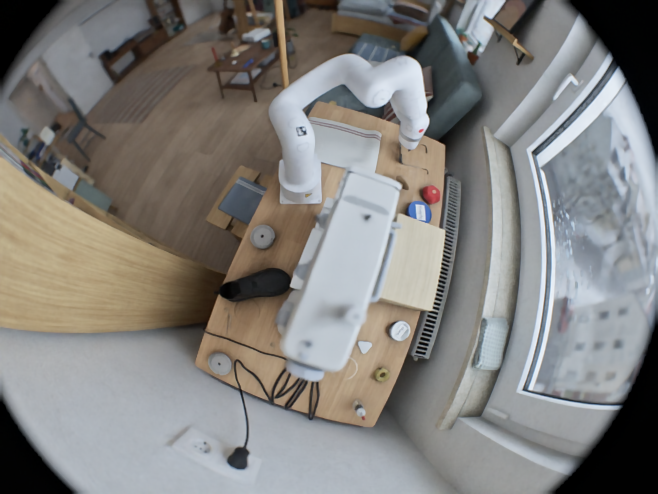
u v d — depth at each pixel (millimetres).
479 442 224
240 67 1398
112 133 1789
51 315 199
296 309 332
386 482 235
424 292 519
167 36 2511
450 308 645
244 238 643
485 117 664
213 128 1700
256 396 547
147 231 1417
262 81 1906
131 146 1688
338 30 2283
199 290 913
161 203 1485
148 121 1791
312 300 334
